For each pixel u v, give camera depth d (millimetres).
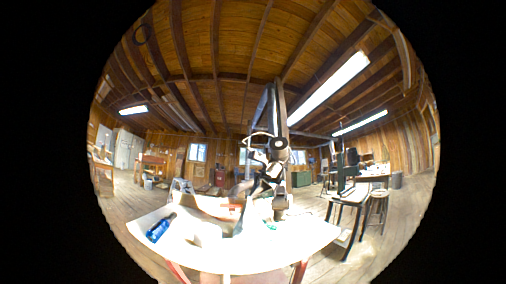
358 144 3237
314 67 1167
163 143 3127
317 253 408
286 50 948
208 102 2136
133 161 1501
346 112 2076
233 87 1750
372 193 522
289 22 484
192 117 2497
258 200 451
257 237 196
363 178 920
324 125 3043
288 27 564
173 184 1190
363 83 1020
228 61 1119
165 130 3314
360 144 3115
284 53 1006
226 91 1844
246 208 236
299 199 2526
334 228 182
